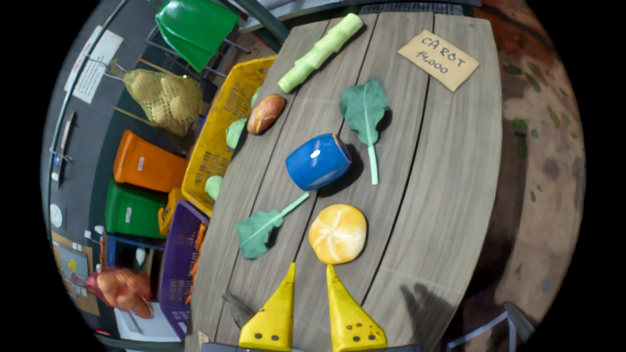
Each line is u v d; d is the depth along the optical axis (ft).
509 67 2.969
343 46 1.743
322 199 1.450
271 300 0.474
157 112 1.375
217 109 3.646
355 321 0.423
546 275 1.734
